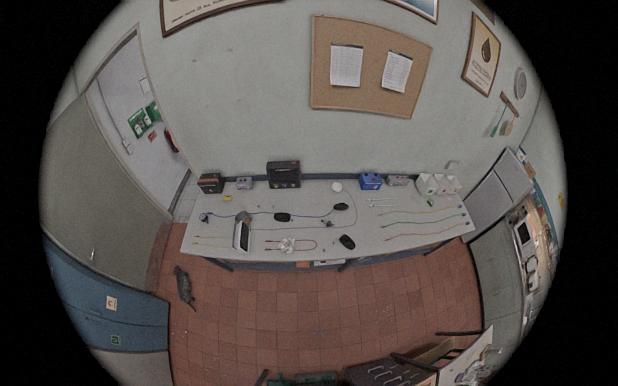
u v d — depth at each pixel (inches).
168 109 25.02
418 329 38.83
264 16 14.41
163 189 66.85
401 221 37.36
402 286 52.32
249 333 42.47
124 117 33.46
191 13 9.86
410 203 40.90
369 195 42.69
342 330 43.83
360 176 43.72
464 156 37.66
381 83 24.00
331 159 41.11
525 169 19.47
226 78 22.96
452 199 41.65
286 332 43.76
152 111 47.71
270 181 41.13
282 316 47.67
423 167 43.21
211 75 21.79
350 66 21.93
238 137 34.29
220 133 32.82
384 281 54.67
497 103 17.50
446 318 38.00
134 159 44.64
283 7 13.31
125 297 21.28
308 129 33.80
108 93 19.50
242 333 42.14
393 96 25.89
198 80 21.91
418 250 55.72
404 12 11.06
